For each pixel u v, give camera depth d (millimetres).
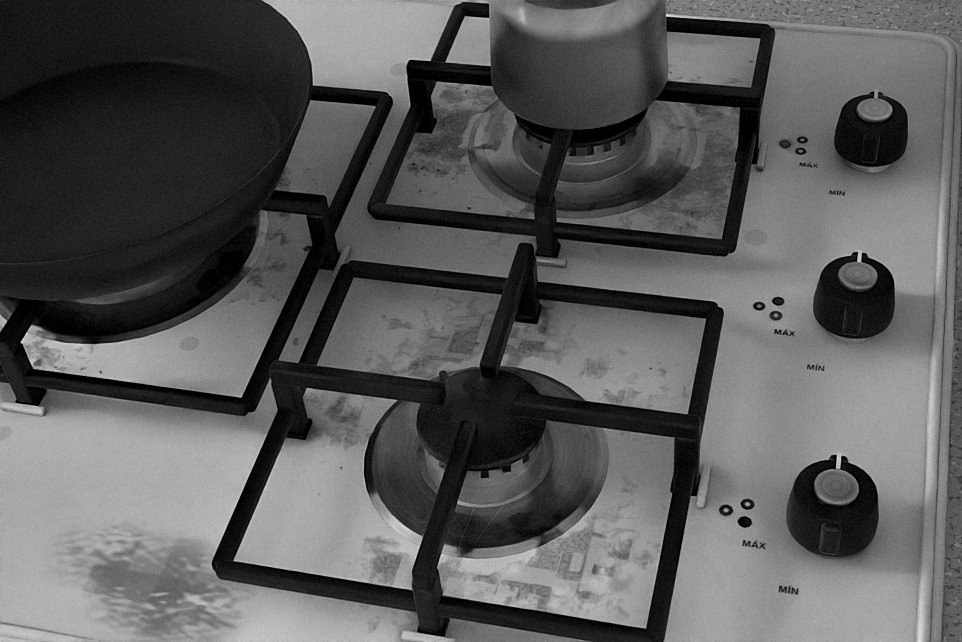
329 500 692
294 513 689
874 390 713
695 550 657
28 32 845
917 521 659
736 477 683
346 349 759
